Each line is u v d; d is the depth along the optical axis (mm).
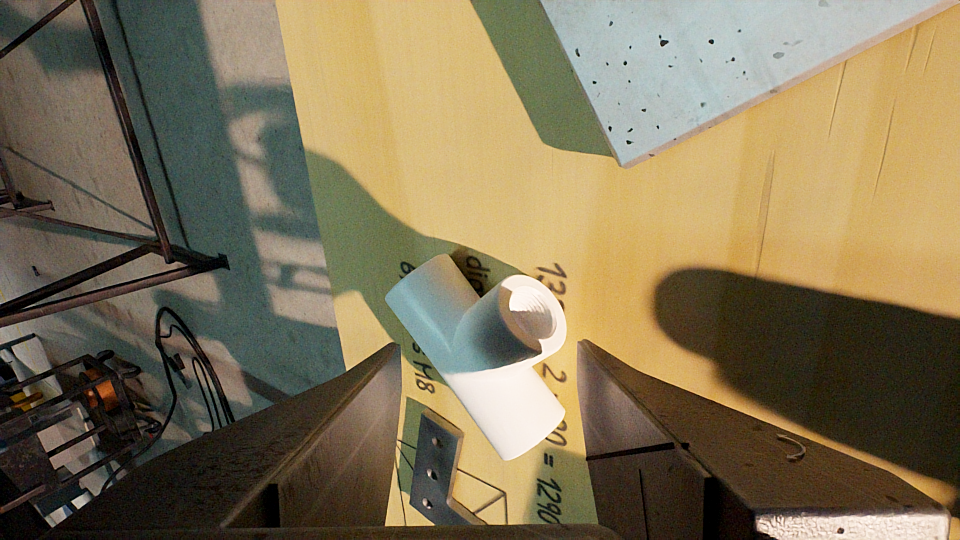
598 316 155
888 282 111
